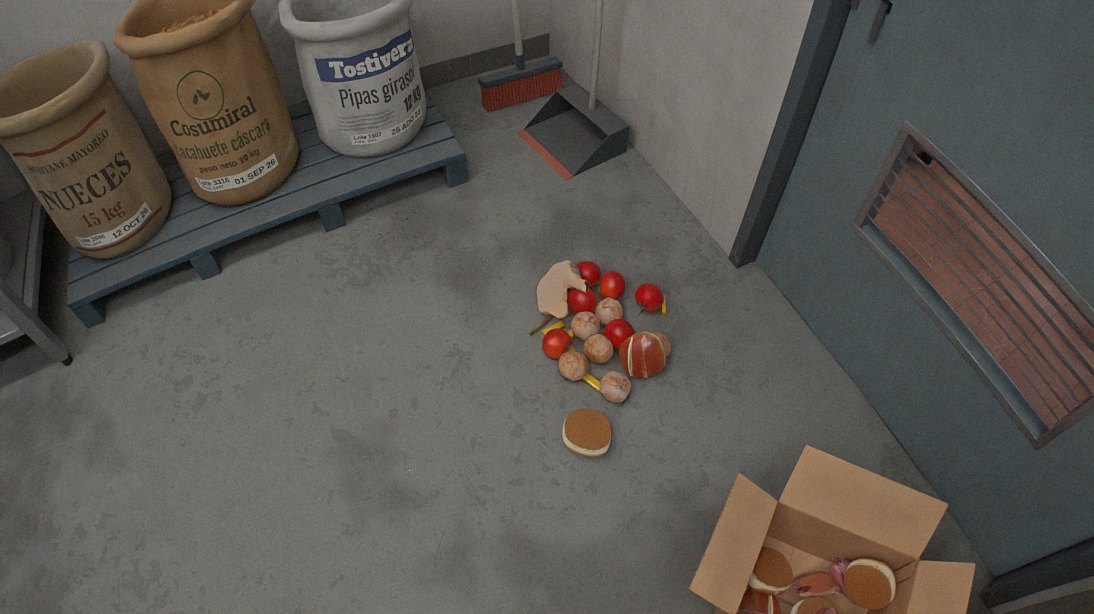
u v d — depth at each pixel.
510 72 1.923
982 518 1.115
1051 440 0.905
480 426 1.351
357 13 1.602
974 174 0.911
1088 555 0.819
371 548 1.188
